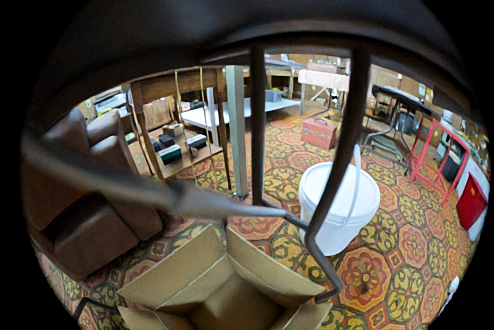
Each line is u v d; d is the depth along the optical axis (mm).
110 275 341
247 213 161
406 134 2249
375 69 2400
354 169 545
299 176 1038
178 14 71
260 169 276
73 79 62
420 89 1630
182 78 451
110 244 348
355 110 121
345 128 139
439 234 357
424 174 968
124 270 402
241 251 309
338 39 93
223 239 643
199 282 314
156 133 1908
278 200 854
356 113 122
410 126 2159
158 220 566
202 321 307
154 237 596
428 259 286
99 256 294
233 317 338
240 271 402
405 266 352
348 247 559
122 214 405
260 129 231
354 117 125
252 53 166
